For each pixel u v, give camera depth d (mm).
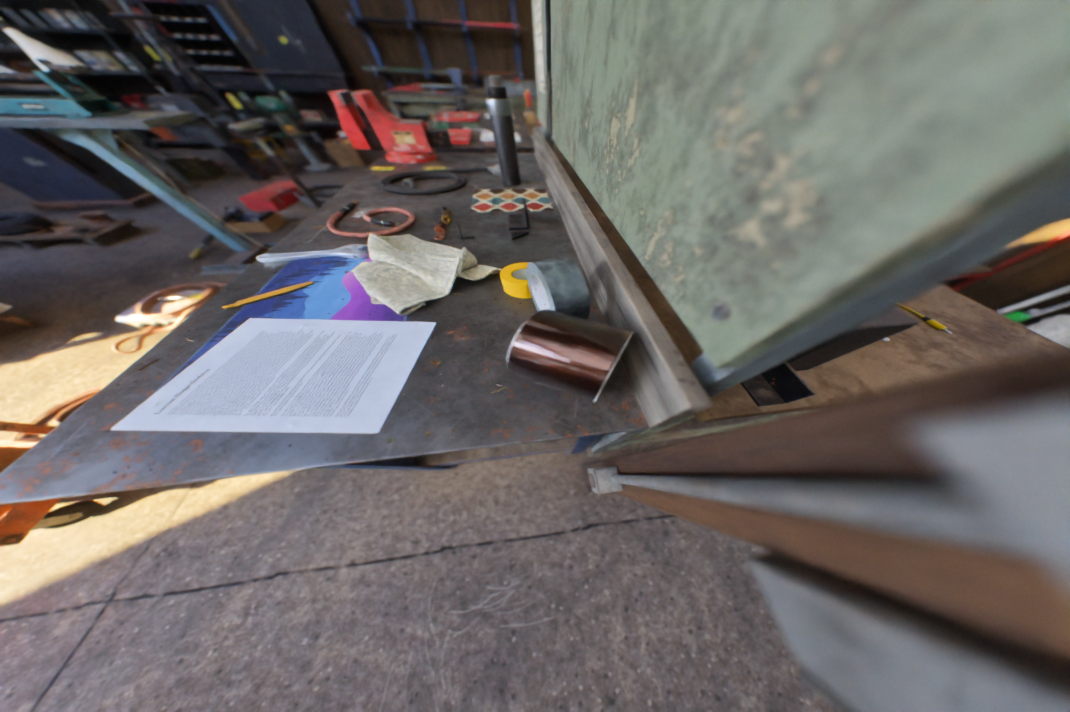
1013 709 60
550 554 813
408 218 616
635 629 710
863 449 93
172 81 3281
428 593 746
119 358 1273
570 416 282
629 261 528
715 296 176
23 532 710
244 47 3316
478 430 269
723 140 150
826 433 105
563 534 849
